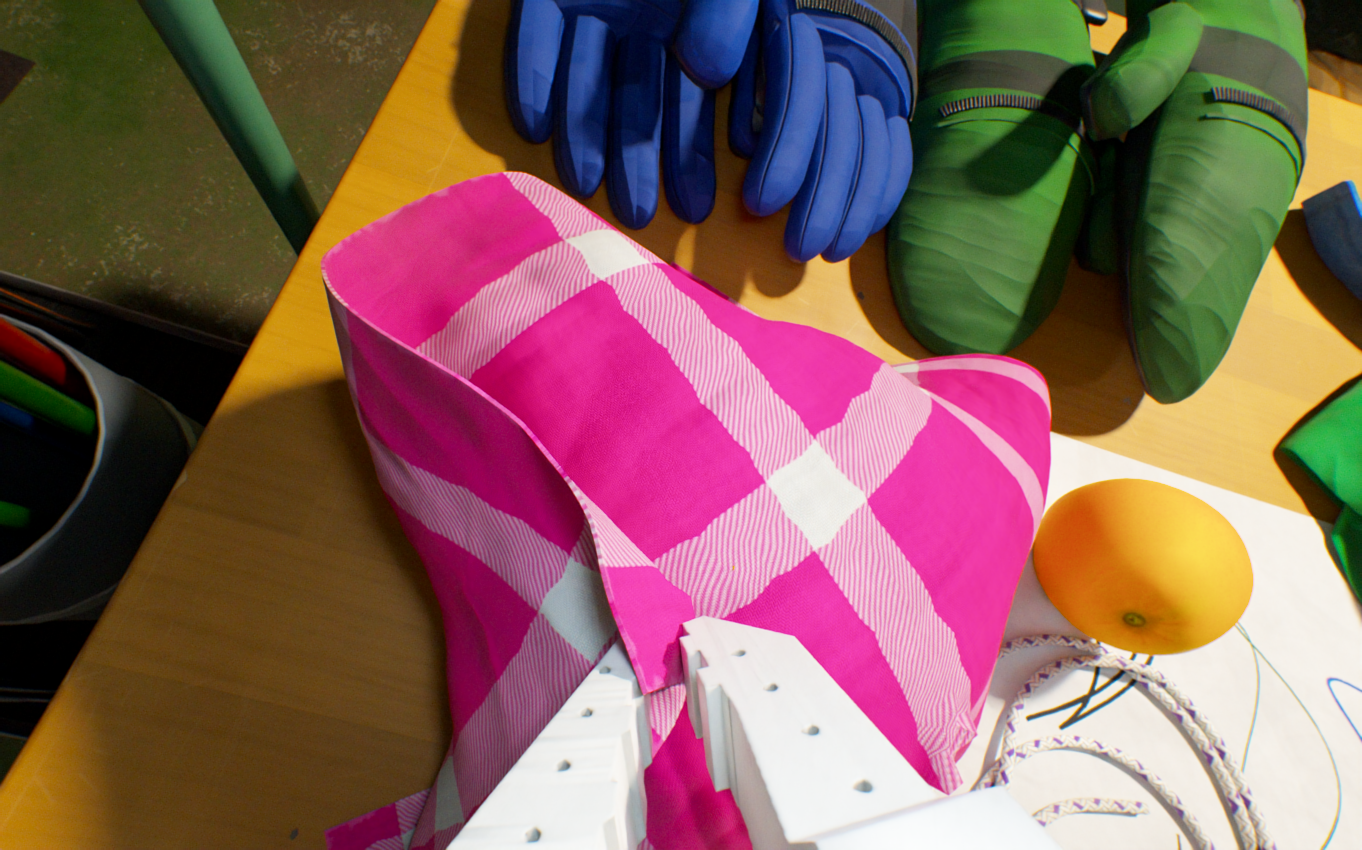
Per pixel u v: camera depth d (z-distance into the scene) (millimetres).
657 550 121
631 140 255
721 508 122
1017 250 272
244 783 189
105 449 339
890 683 122
